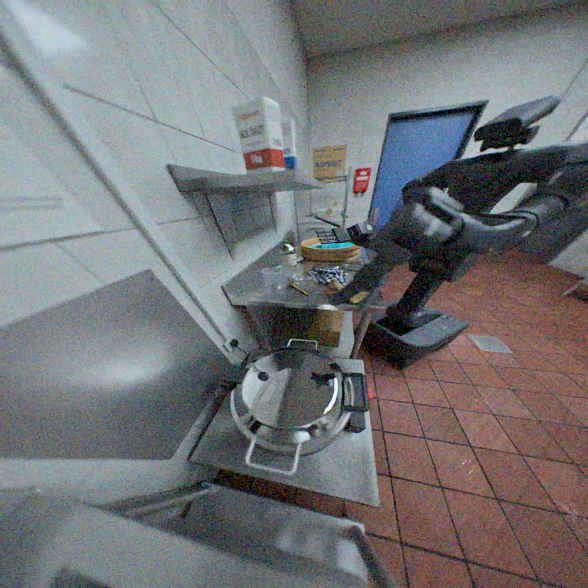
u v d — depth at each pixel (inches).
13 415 10.31
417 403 41.80
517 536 25.34
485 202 23.44
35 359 10.90
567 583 22.20
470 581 22.68
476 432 36.22
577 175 15.63
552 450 33.18
